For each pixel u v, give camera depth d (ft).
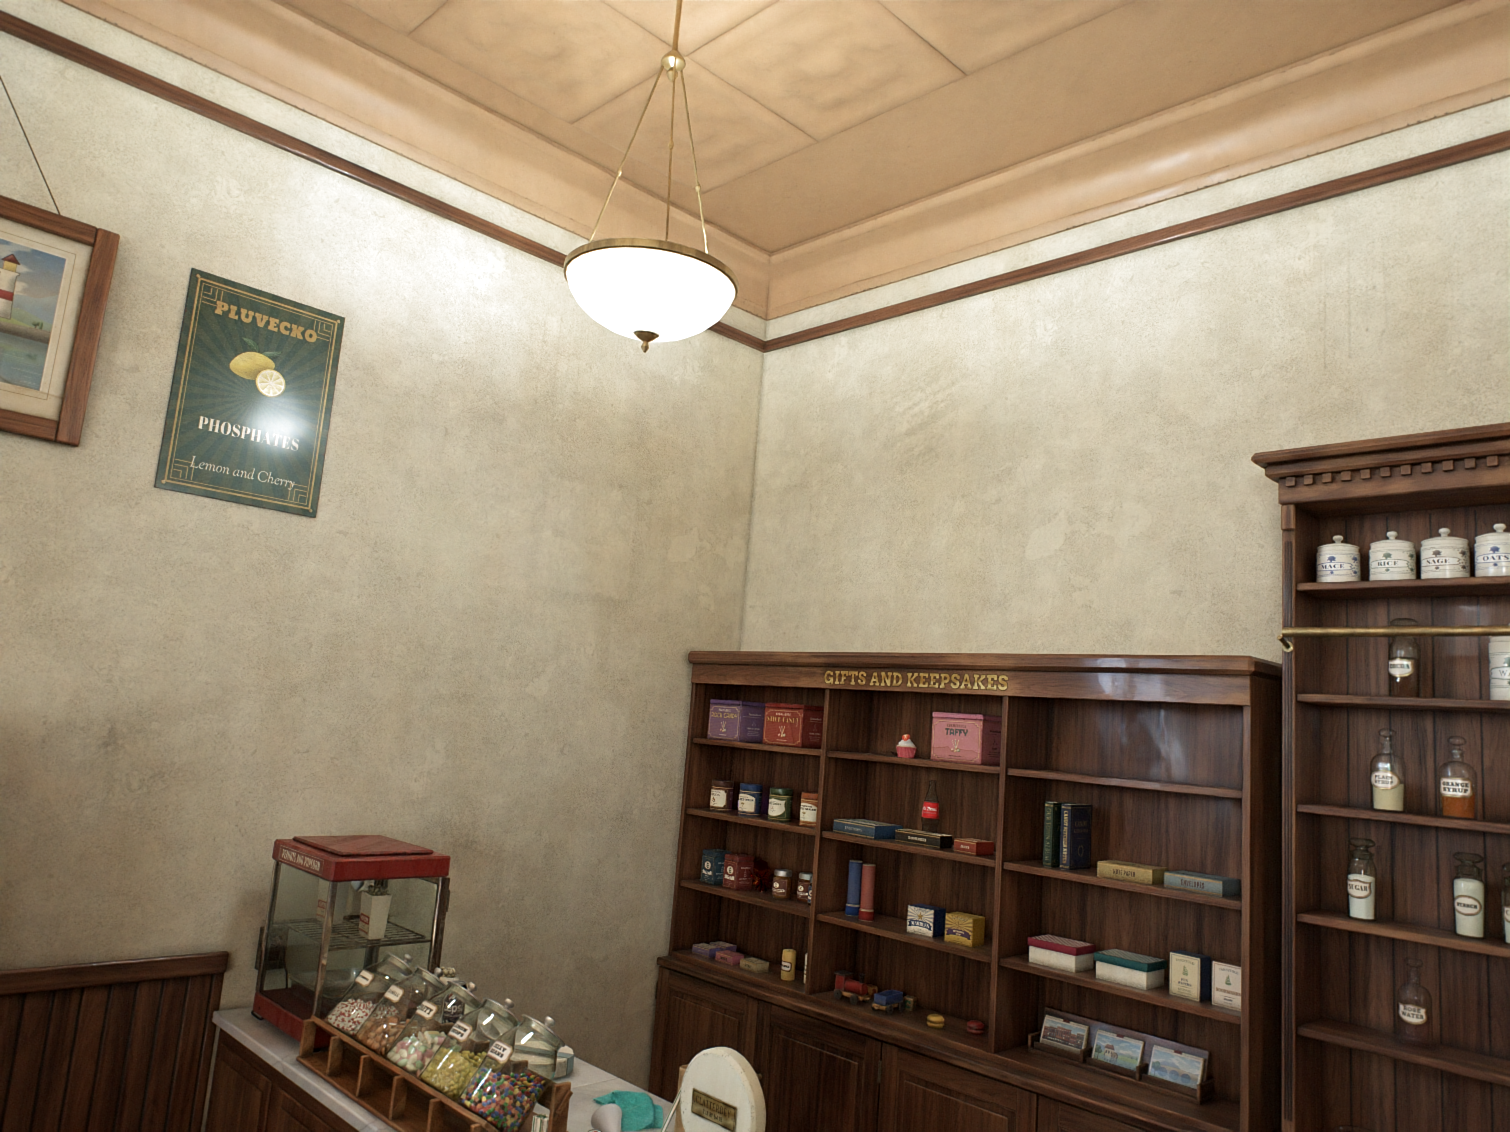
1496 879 8.345
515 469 12.610
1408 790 8.867
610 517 13.554
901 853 12.386
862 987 11.773
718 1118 5.839
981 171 12.421
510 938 12.210
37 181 9.358
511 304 12.701
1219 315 10.834
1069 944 10.207
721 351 15.097
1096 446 11.577
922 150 12.076
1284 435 10.175
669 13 10.050
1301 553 9.338
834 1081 11.373
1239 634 10.165
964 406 12.936
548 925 12.574
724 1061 5.890
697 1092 5.983
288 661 10.639
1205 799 10.038
